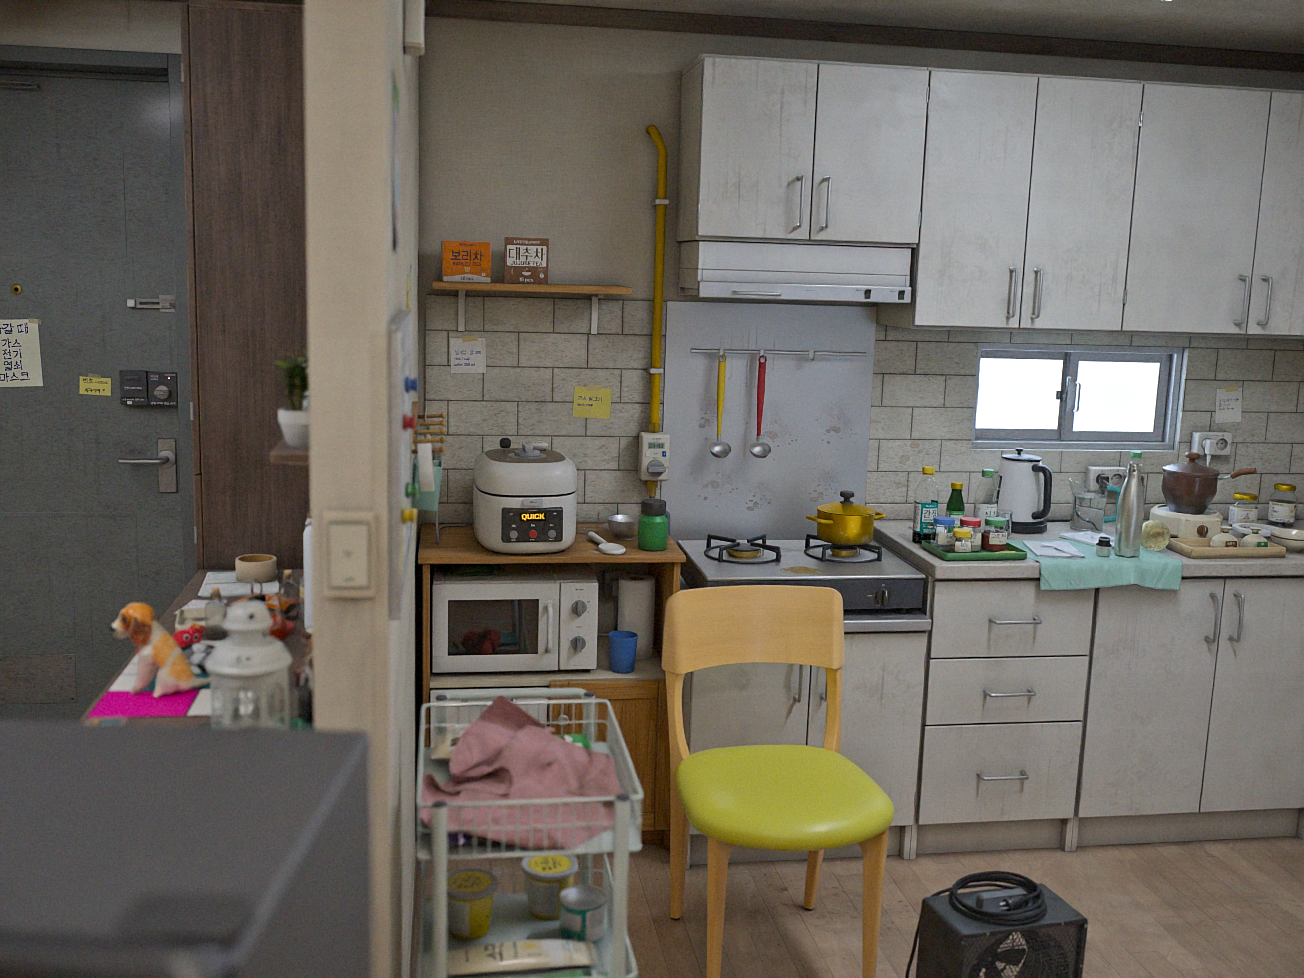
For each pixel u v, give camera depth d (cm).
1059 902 268.2
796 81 332.9
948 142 342.2
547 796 210.6
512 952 211.6
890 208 342.8
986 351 397.7
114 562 373.2
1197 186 355.6
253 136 285.0
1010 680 344.3
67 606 373.2
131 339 363.3
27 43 331.7
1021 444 397.5
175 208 343.9
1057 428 406.7
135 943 78.2
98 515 370.0
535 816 202.8
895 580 336.2
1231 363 401.2
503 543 330.0
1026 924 258.4
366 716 177.4
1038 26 356.3
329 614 174.1
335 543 171.1
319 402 169.1
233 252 288.5
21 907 86.1
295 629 253.9
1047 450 396.2
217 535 298.8
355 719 177.2
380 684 176.7
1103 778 354.1
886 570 341.0
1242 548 351.6
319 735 118.9
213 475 296.3
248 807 102.9
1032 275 352.4
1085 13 336.6
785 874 340.3
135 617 210.9
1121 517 346.8
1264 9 323.8
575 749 223.7
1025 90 343.1
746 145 333.7
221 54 281.0
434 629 335.5
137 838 96.8
